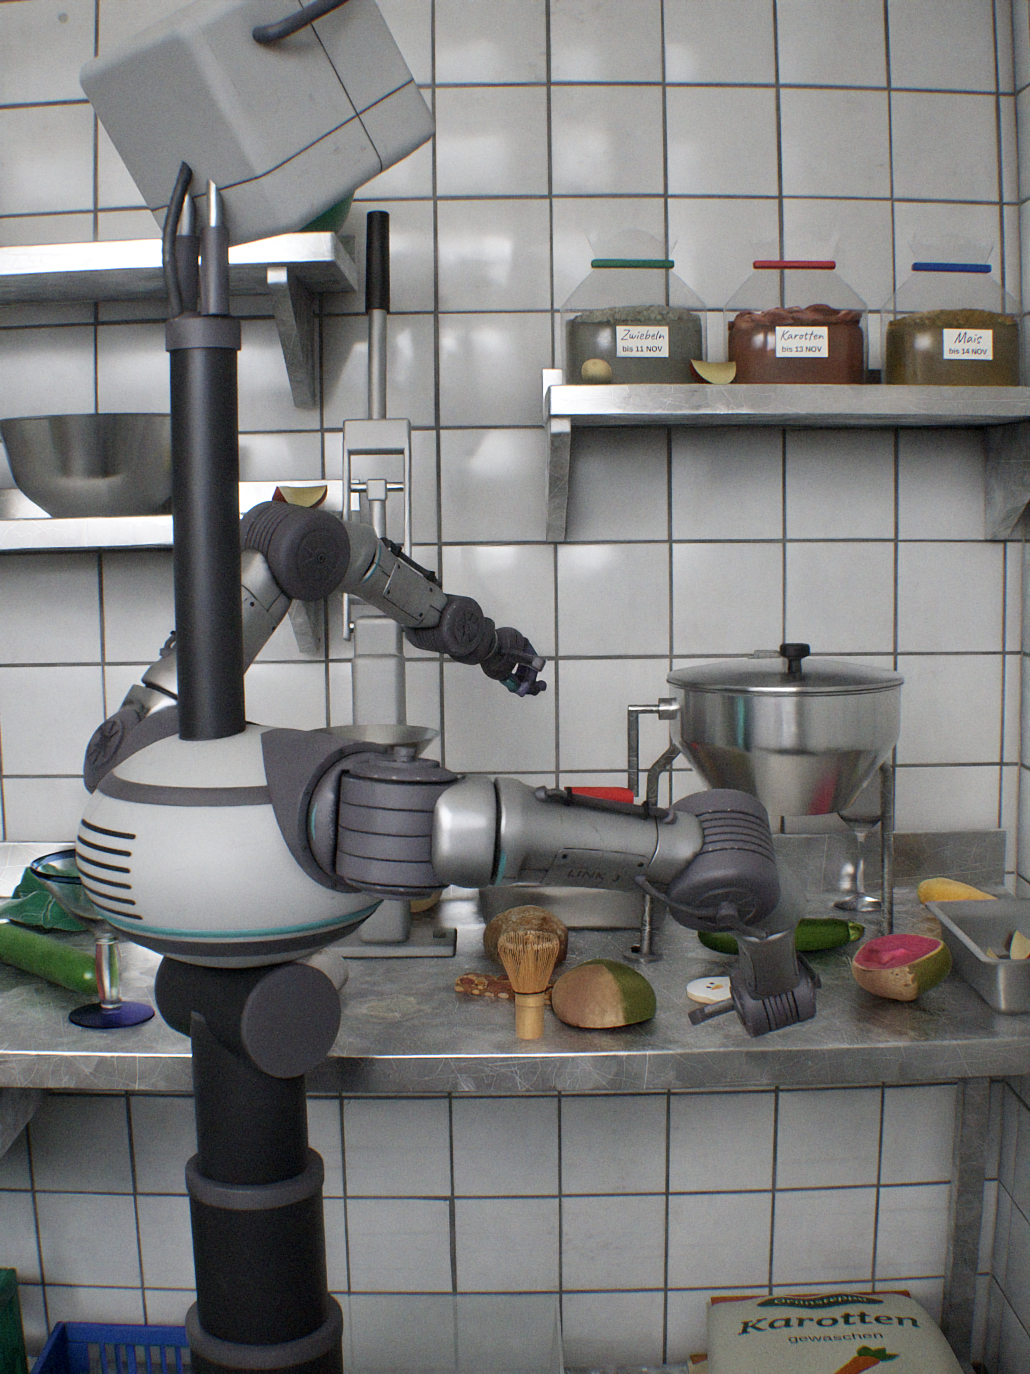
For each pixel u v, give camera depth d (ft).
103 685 7.254
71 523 6.173
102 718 7.266
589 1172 7.509
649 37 6.929
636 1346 7.613
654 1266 7.563
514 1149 7.493
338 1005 4.227
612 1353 7.617
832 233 7.027
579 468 7.145
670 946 6.462
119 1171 7.509
